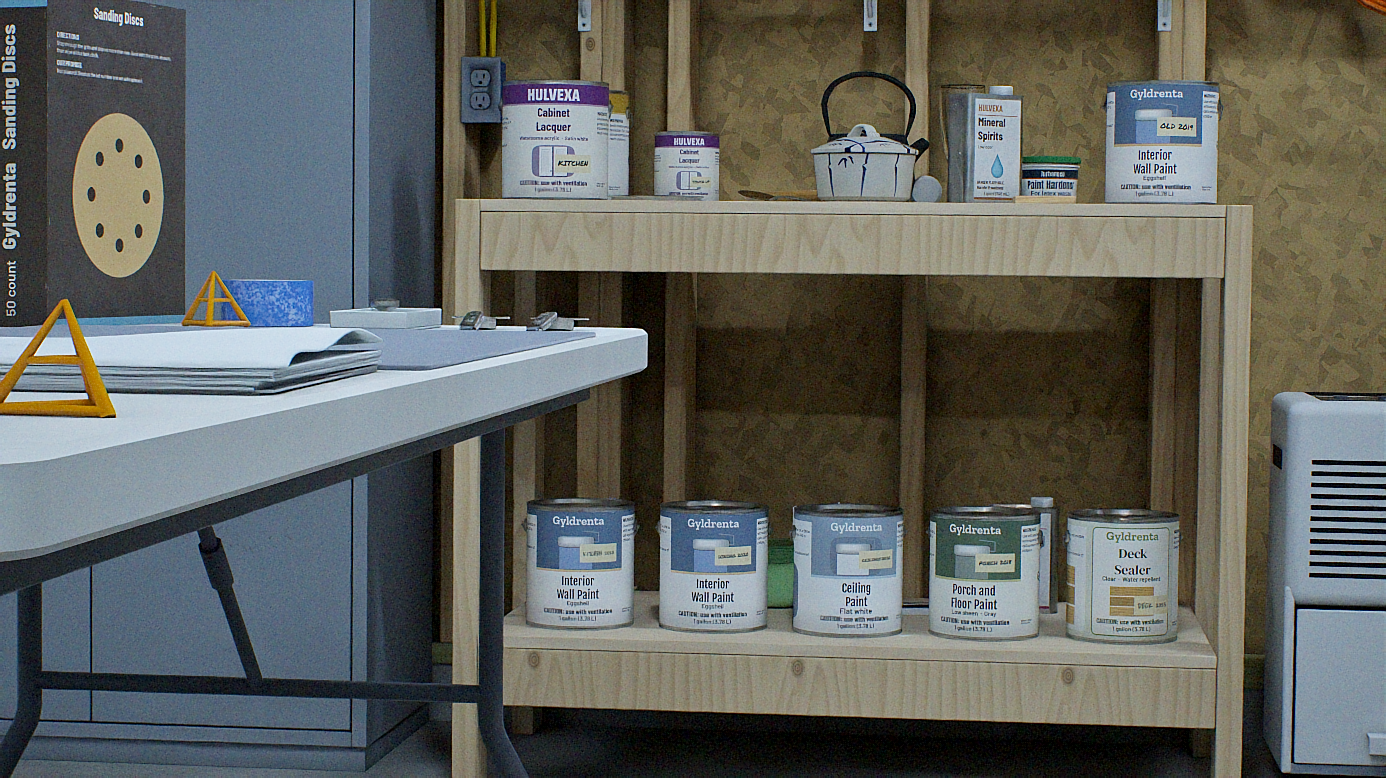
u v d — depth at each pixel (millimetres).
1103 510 4009
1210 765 3862
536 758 4179
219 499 1284
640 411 4577
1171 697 3779
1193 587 4276
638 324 4570
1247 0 4413
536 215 3864
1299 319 4426
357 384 1557
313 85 4008
